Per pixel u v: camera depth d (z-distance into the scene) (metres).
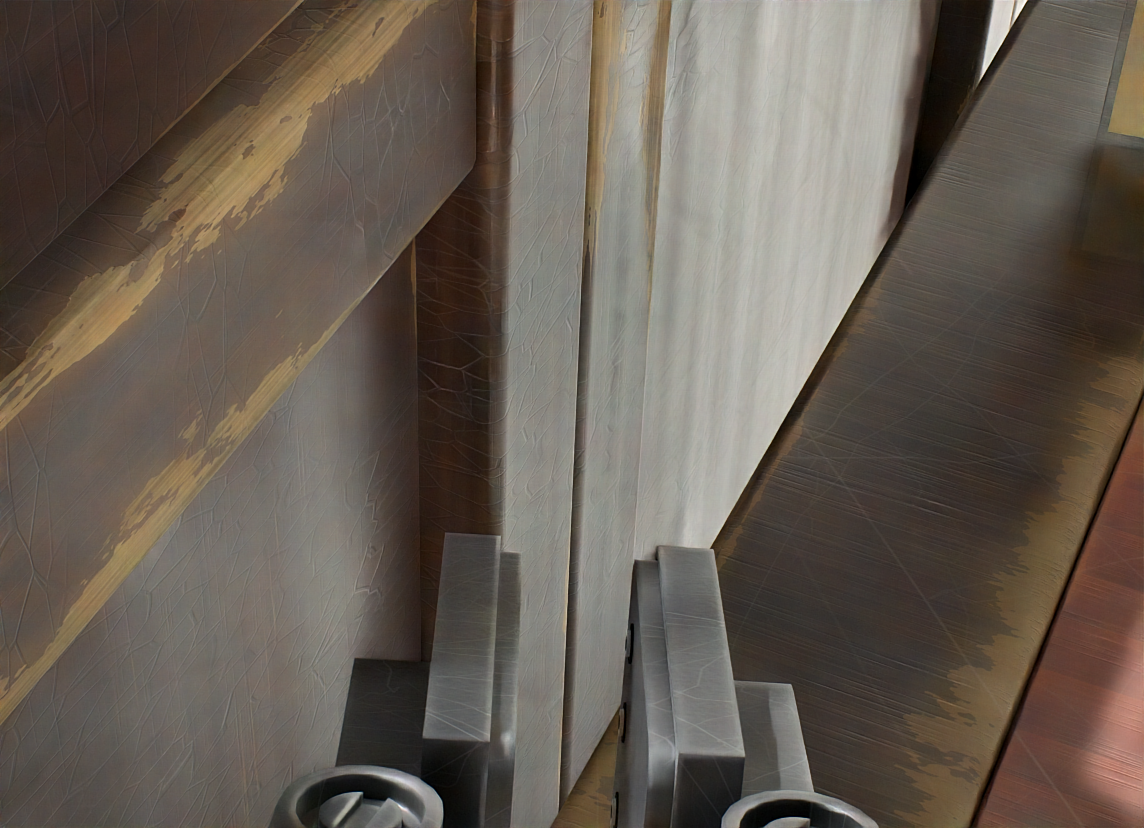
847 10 0.860
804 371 0.978
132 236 0.388
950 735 0.379
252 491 0.488
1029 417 0.439
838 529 0.414
